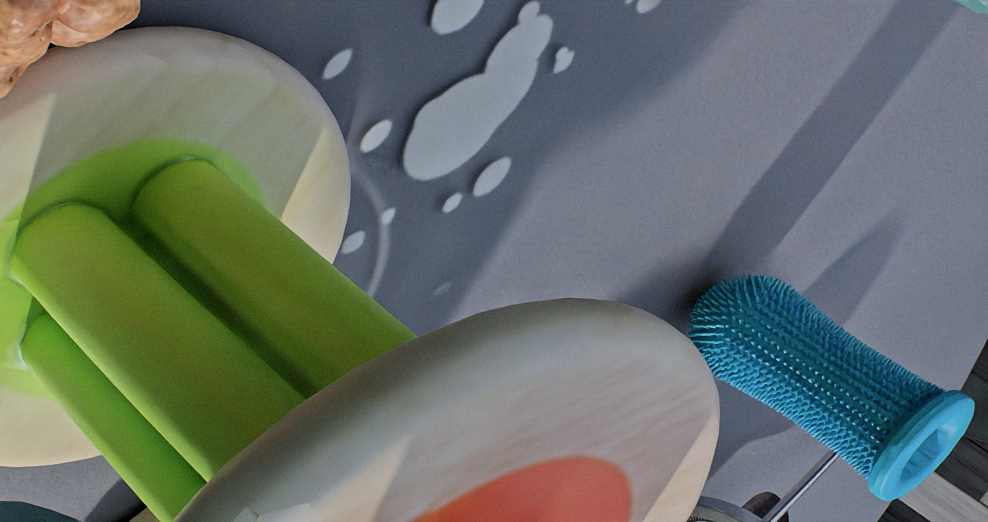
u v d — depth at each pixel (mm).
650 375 143
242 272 171
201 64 179
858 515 529
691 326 323
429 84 227
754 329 310
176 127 183
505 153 251
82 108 171
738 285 320
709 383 155
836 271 374
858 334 412
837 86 313
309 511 120
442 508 133
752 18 275
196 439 151
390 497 126
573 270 289
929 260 414
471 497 135
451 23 219
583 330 134
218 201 180
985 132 385
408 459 124
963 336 480
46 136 170
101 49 171
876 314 412
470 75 232
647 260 306
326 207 212
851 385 298
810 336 308
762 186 319
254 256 172
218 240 175
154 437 169
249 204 181
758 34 280
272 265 170
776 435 419
